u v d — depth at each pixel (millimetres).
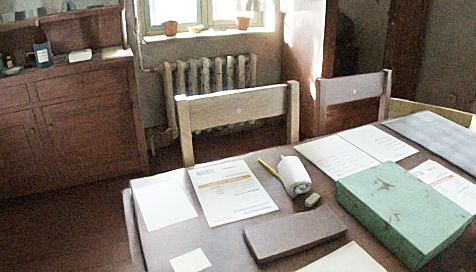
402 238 437
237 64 2229
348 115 2271
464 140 833
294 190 609
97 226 1503
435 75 2337
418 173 685
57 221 1508
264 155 787
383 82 1076
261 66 2412
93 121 1590
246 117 868
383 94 1088
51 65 1414
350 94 1012
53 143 1527
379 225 492
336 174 693
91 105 1546
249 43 2283
